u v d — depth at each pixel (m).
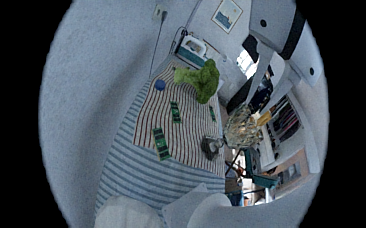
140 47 0.339
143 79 0.598
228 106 2.365
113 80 0.244
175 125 0.245
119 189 0.108
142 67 0.484
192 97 0.343
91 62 0.105
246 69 1.799
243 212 0.055
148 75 0.680
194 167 0.211
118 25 0.133
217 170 0.236
